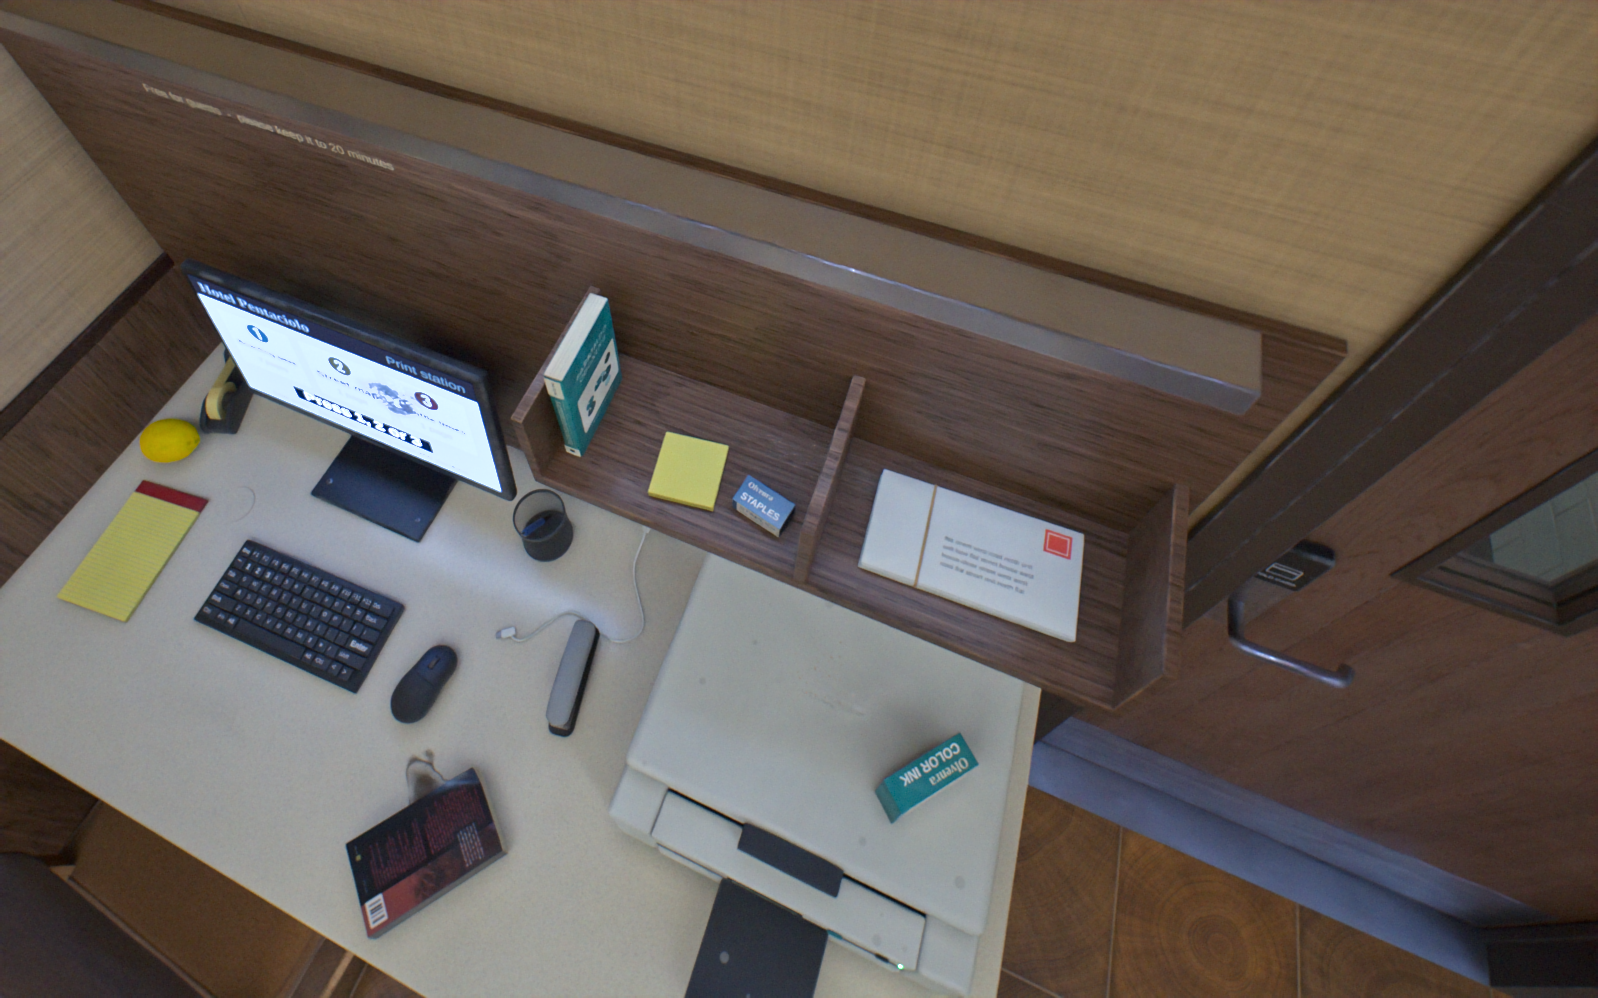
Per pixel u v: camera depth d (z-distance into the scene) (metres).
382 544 1.464
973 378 0.885
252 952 1.315
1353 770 1.391
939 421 0.966
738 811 1.050
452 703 1.306
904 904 1.048
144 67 0.968
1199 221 0.660
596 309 0.979
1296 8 0.523
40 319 1.372
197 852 1.193
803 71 0.706
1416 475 0.868
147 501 1.512
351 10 0.879
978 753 1.083
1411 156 0.560
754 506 0.984
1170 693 1.451
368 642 1.351
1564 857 1.324
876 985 1.091
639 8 0.727
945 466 1.030
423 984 1.100
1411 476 0.872
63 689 1.328
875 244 0.756
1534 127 0.519
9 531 1.414
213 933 1.329
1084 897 1.714
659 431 1.072
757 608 1.199
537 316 1.164
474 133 0.856
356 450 1.562
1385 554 0.975
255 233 1.334
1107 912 1.699
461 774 1.210
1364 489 0.783
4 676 1.342
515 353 1.276
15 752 1.542
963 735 1.096
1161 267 0.707
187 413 1.630
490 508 1.500
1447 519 0.896
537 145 0.843
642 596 1.401
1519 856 1.381
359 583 1.423
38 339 1.378
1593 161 0.507
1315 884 1.717
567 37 0.785
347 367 1.300
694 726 1.108
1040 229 0.728
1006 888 1.151
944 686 1.132
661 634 1.364
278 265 1.390
